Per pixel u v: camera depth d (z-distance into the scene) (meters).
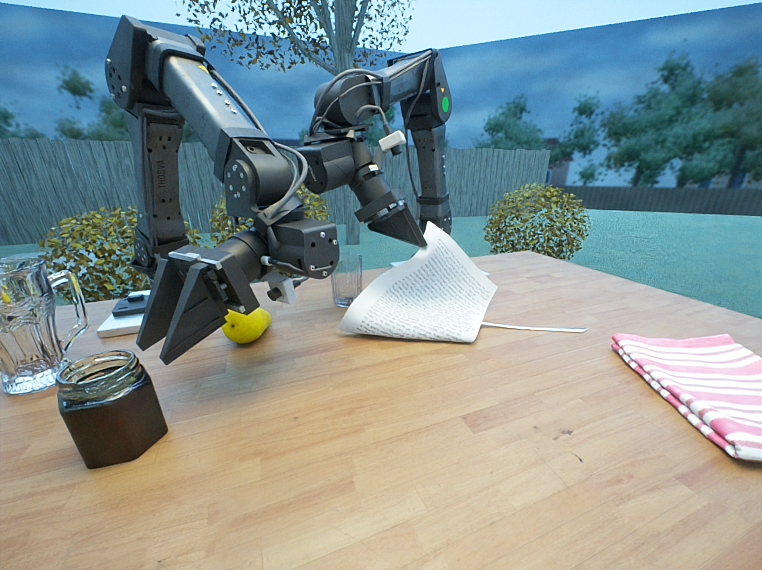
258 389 0.423
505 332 0.568
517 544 0.249
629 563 0.237
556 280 0.826
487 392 0.417
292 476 0.304
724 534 0.255
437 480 0.300
